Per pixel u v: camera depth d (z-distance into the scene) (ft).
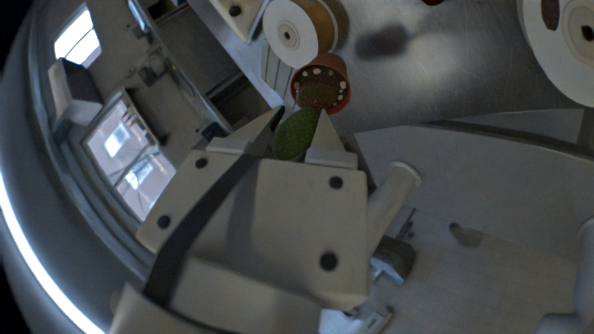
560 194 0.690
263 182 0.257
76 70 2.467
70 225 2.168
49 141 1.749
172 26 3.707
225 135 5.510
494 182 1.190
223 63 4.684
